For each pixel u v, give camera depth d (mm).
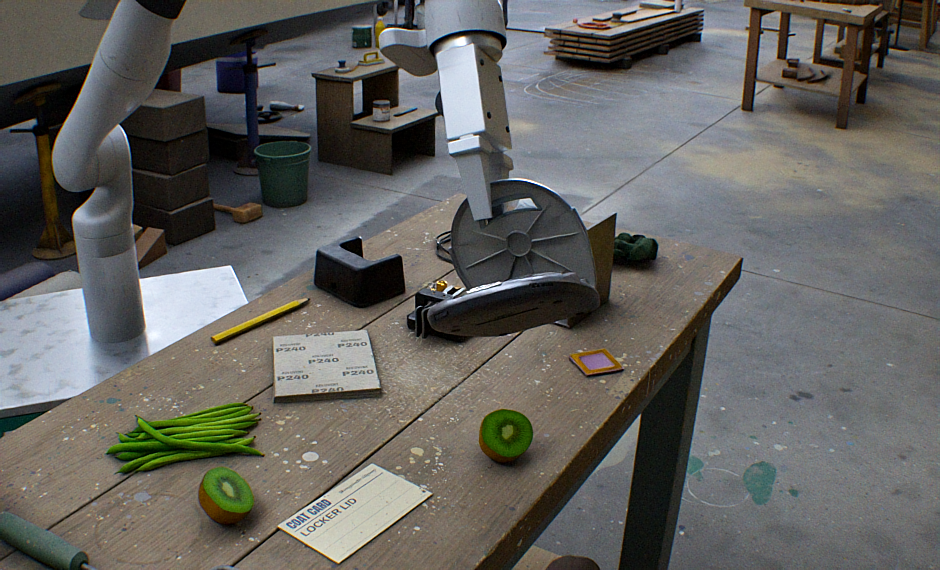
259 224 3999
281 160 4077
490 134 802
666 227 4034
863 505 2218
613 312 1194
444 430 940
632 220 4105
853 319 3216
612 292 1250
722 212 4236
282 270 3545
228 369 1047
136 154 3725
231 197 4328
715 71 7492
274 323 1155
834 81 6192
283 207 4194
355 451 903
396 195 4363
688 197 4420
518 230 825
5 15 2948
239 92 6388
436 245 1398
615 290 1256
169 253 3693
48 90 3396
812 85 5990
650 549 1547
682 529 2159
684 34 8604
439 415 965
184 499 823
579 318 1166
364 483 851
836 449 2457
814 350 2996
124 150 1258
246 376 1033
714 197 4433
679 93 6605
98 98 1112
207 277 1573
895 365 2898
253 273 3516
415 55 854
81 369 1272
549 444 918
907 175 4948
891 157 5285
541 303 732
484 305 715
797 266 3661
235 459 884
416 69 888
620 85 6778
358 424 948
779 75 6245
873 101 6797
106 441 903
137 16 1006
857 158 5215
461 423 952
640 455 1489
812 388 2767
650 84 6858
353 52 7870
